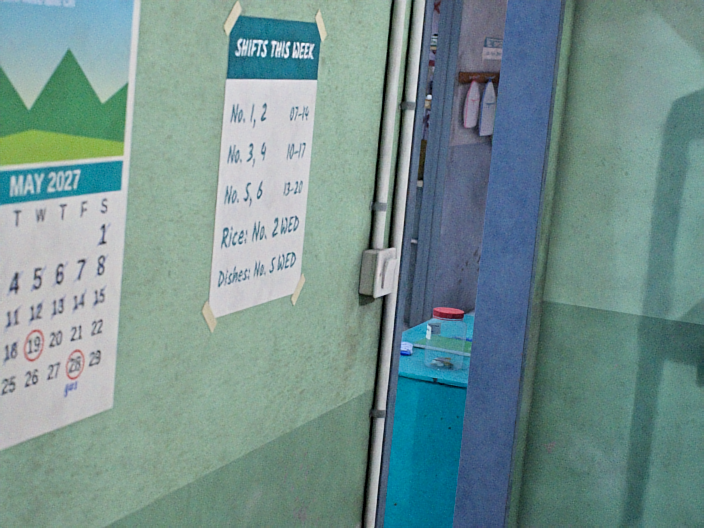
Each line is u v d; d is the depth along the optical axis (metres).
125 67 1.706
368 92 2.433
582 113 3.655
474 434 3.677
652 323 3.647
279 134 2.131
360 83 2.395
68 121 1.612
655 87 3.583
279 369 2.252
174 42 1.812
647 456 3.687
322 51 2.235
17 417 1.600
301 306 2.298
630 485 3.711
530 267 3.579
